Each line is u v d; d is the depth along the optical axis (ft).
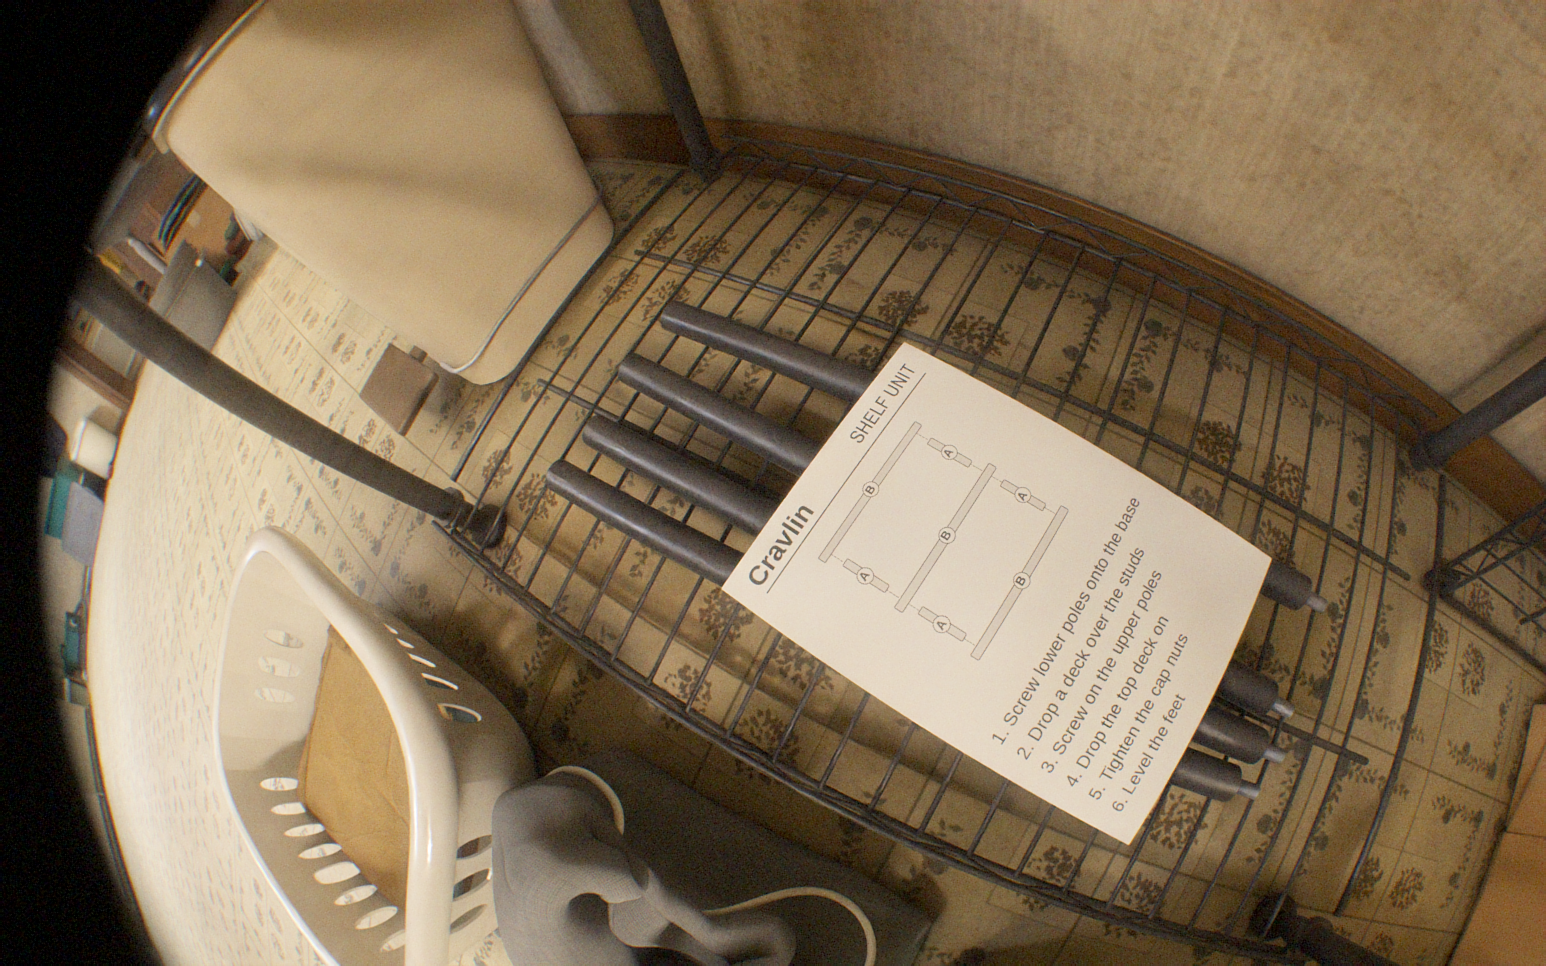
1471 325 0.678
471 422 1.165
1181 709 0.699
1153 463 1.051
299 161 0.369
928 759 0.913
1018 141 0.956
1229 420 1.073
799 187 1.101
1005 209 1.131
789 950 0.577
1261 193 0.779
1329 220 0.735
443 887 0.491
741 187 1.337
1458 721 0.838
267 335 1.514
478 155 0.746
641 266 1.269
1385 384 0.948
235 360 1.534
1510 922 0.516
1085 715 0.706
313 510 1.135
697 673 0.970
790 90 1.027
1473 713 0.837
